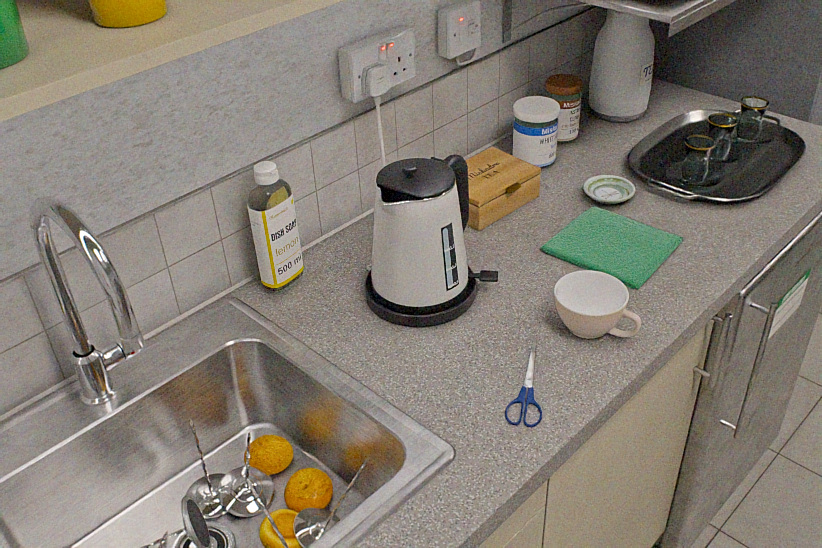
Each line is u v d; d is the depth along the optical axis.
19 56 0.744
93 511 1.175
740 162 1.637
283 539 1.071
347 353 1.227
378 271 1.265
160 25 0.812
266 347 1.254
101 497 1.177
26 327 1.117
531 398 1.130
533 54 1.732
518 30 1.681
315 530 1.130
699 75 1.982
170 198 1.221
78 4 0.879
